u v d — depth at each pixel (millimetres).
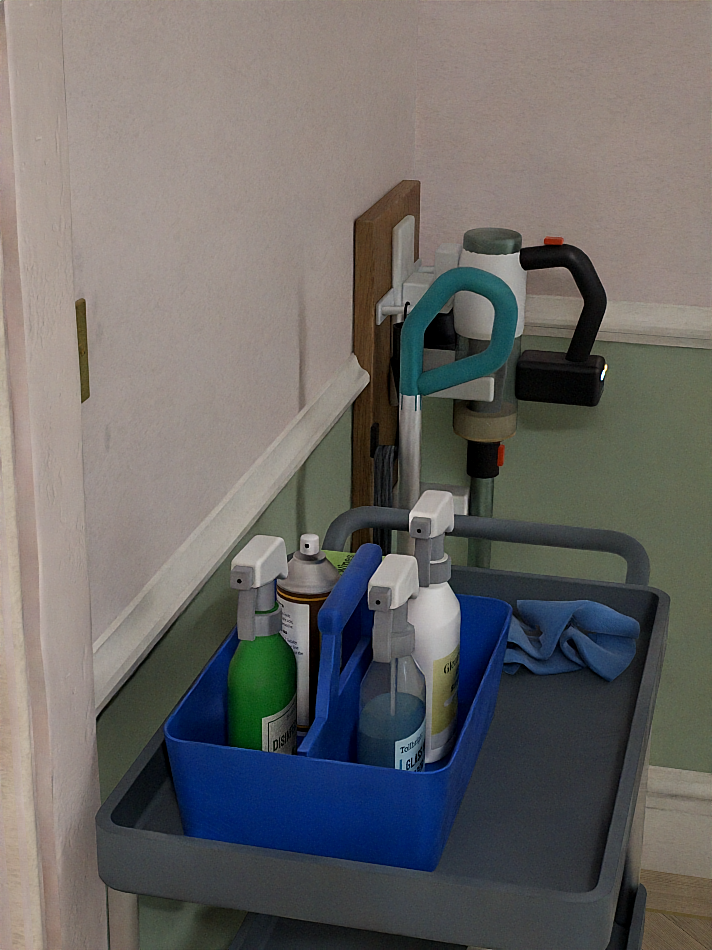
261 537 1452
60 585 1347
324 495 2318
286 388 2086
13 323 1245
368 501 2461
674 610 2823
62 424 1318
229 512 1876
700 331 2632
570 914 1324
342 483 2411
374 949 1931
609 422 2741
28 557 1309
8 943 1382
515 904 1333
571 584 1872
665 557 2796
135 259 1558
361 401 2412
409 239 2476
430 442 2824
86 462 1491
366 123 2348
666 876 2960
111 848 1406
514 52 2581
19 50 1190
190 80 1654
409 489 2136
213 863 1386
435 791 1378
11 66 1182
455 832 1490
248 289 1898
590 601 1784
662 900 2894
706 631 2823
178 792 1440
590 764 1600
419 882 1346
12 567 1264
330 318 2259
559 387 2452
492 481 2556
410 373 2083
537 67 2581
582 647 1757
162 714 1752
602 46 2548
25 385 1260
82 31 1396
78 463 1352
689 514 2762
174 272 1662
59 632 1356
